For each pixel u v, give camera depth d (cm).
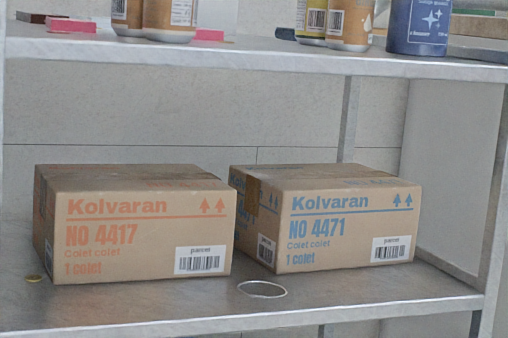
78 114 151.4
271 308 107.8
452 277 127.3
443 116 167.1
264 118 166.5
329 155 174.4
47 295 105.7
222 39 113.8
